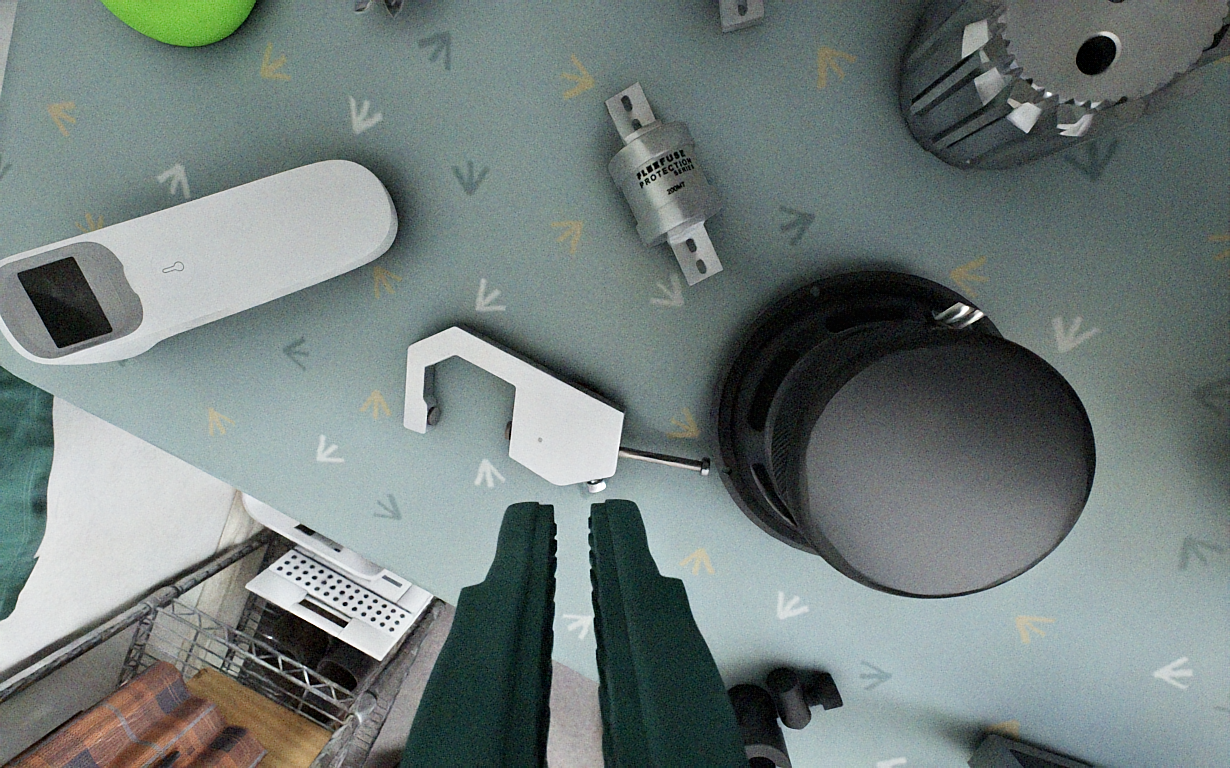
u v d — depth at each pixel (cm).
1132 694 18.9
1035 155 14.6
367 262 18.2
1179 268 16.2
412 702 130.2
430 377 19.5
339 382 20.9
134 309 17.1
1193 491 17.4
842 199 17.1
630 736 5.2
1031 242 16.6
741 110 17.0
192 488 87.3
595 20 17.1
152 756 64.7
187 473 84.4
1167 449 17.2
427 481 21.2
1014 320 17.1
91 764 61.5
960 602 19.2
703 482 19.6
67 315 17.0
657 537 20.3
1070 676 19.1
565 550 21.0
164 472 79.7
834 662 20.3
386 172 19.0
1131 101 12.0
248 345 21.1
